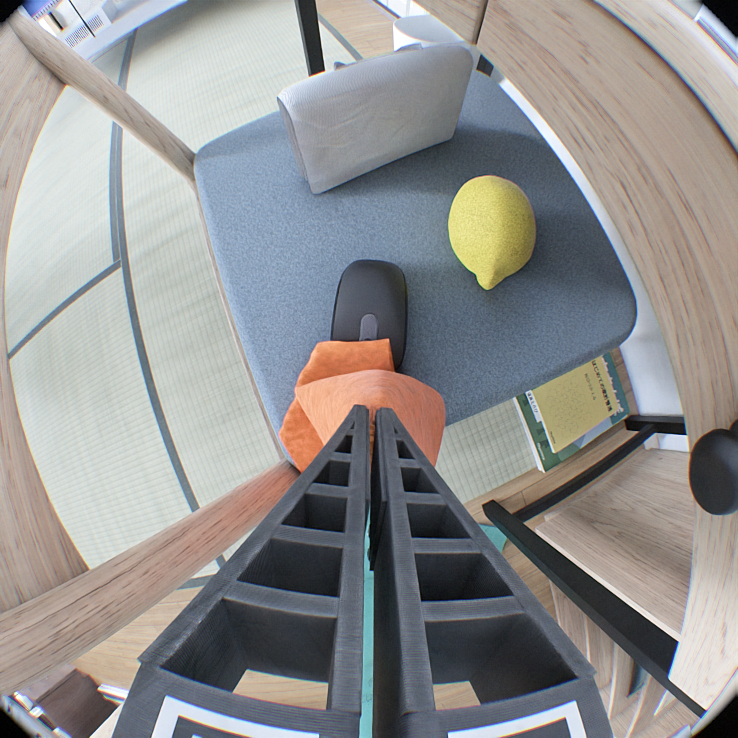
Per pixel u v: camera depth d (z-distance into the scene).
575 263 0.303
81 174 0.814
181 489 0.716
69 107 0.878
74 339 0.756
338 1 0.871
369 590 0.626
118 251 0.774
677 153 0.062
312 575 0.050
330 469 0.075
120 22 0.670
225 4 0.907
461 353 0.298
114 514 0.711
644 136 0.073
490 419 0.715
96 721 0.425
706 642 0.062
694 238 0.074
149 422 0.731
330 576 0.050
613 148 0.092
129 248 0.773
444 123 0.280
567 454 0.679
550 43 0.081
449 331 0.299
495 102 0.323
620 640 0.186
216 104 0.813
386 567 0.051
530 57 0.098
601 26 0.051
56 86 0.121
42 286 0.778
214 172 0.321
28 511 0.086
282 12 0.870
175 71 0.848
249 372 0.341
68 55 0.103
